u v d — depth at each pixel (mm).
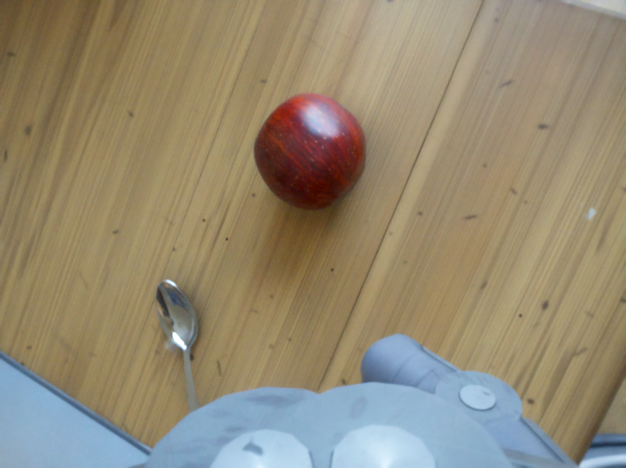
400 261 299
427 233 295
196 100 339
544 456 87
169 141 345
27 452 378
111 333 358
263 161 265
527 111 279
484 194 285
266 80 324
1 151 389
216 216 334
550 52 275
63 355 371
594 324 269
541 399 276
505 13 282
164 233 346
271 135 258
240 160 329
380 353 123
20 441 380
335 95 311
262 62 325
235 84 331
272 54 323
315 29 315
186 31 341
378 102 303
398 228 299
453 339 290
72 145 369
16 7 385
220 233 333
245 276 328
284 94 320
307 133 249
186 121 341
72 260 368
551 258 275
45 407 373
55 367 373
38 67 378
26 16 382
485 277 285
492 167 284
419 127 296
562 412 273
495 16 284
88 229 364
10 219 386
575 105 272
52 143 374
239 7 330
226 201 332
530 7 278
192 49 340
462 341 289
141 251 351
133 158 353
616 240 266
